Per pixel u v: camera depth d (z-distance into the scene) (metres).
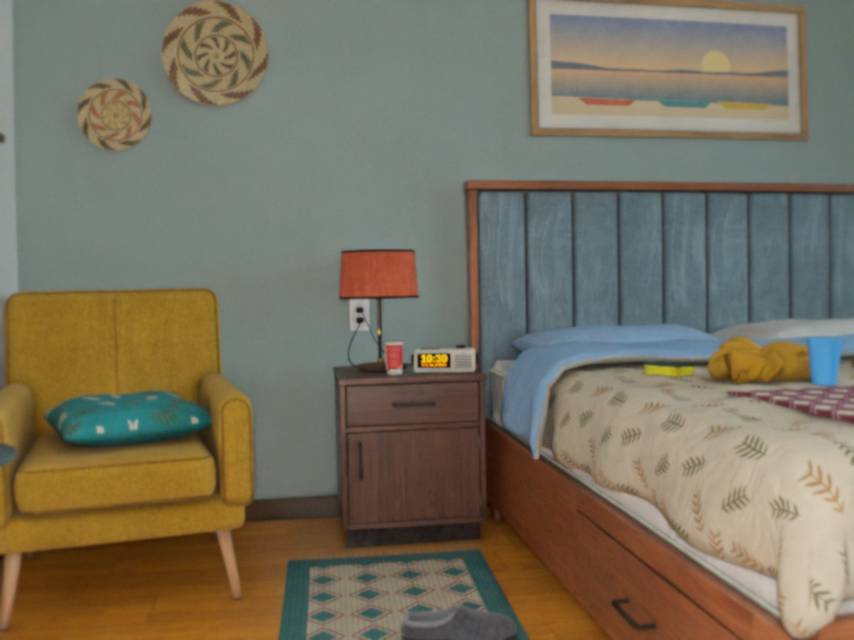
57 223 2.781
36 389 2.485
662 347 2.258
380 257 2.637
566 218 2.979
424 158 2.978
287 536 2.733
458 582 2.270
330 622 2.008
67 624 2.003
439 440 2.603
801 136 3.199
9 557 1.973
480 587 2.229
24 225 2.764
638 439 1.547
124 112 2.798
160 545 2.645
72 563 2.466
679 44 3.111
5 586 1.965
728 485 1.198
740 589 1.245
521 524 2.449
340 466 2.641
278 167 2.895
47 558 2.513
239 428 2.128
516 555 2.499
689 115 3.129
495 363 2.925
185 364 2.661
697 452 1.319
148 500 2.038
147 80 2.810
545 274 2.975
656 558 1.498
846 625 1.054
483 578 2.299
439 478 2.608
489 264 2.942
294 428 2.941
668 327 2.655
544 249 2.970
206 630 1.971
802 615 1.025
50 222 2.777
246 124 2.871
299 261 2.921
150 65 2.810
